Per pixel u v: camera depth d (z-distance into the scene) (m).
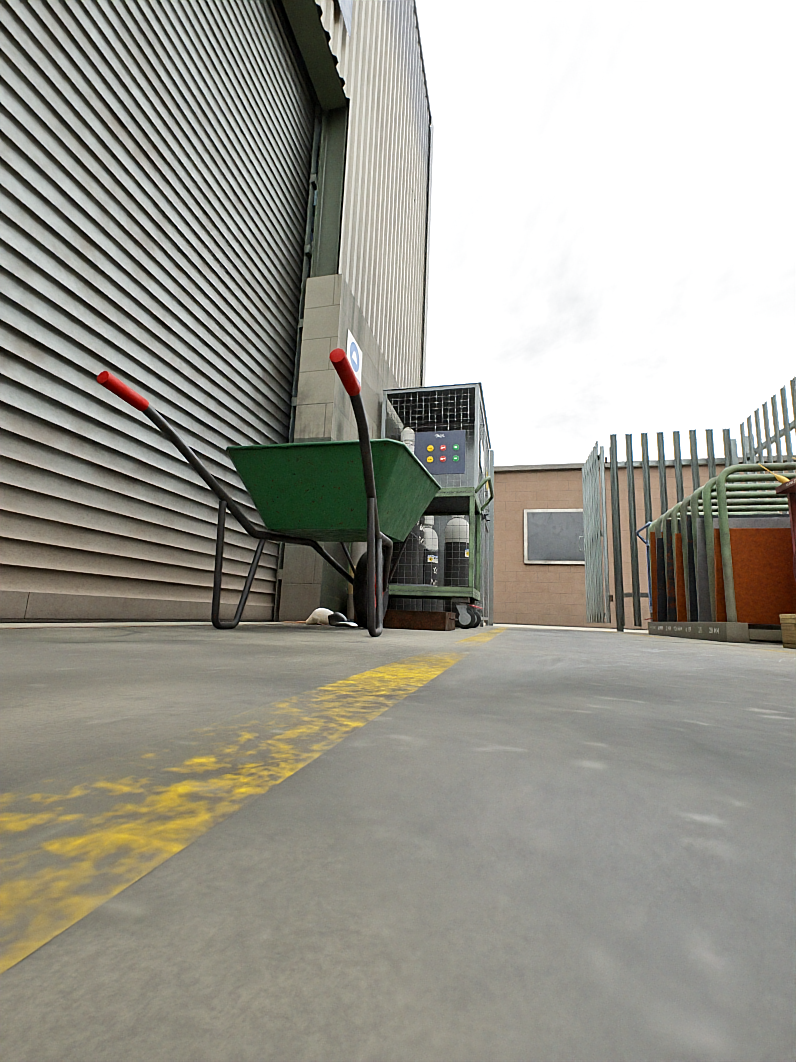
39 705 0.285
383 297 4.194
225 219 2.416
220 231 2.357
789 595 2.483
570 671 0.604
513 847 0.129
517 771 0.193
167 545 1.983
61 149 1.558
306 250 3.228
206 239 2.267
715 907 0.106
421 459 3.721
